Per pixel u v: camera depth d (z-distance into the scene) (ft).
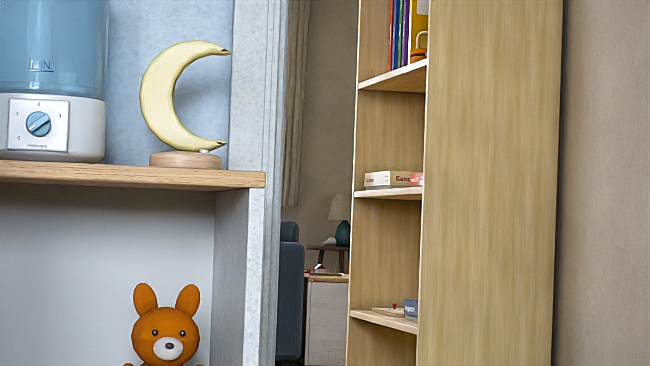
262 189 6.116
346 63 35.550
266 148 7.128
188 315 6.405
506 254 12.758
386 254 15.192
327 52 35.463
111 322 6.927
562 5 12.901
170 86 6.506
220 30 7.140
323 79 35.432
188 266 7.003
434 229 12.636
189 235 7.007
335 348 23.909
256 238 6.106
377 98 15.203
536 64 12.843
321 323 23.871
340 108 35.500
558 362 12.795
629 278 11.435
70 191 6.902
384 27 15.232
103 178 5.988
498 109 12.768
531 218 12.808
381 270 15.178
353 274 15.120
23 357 6.845
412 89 14.953
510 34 12.802
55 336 6.876
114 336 6.929
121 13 7.048
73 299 6.895
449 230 12.662
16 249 6.848
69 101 6.153
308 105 35.349
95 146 6.269
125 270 6.945
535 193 12.820
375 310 14.871
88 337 6.905
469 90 12.720
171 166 6.405
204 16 7.126
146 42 7.069
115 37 7.040
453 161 12.681
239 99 7.112
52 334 6.873
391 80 14.147
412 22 14.195
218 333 6.765
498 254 12.744
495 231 12.743
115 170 5.998
